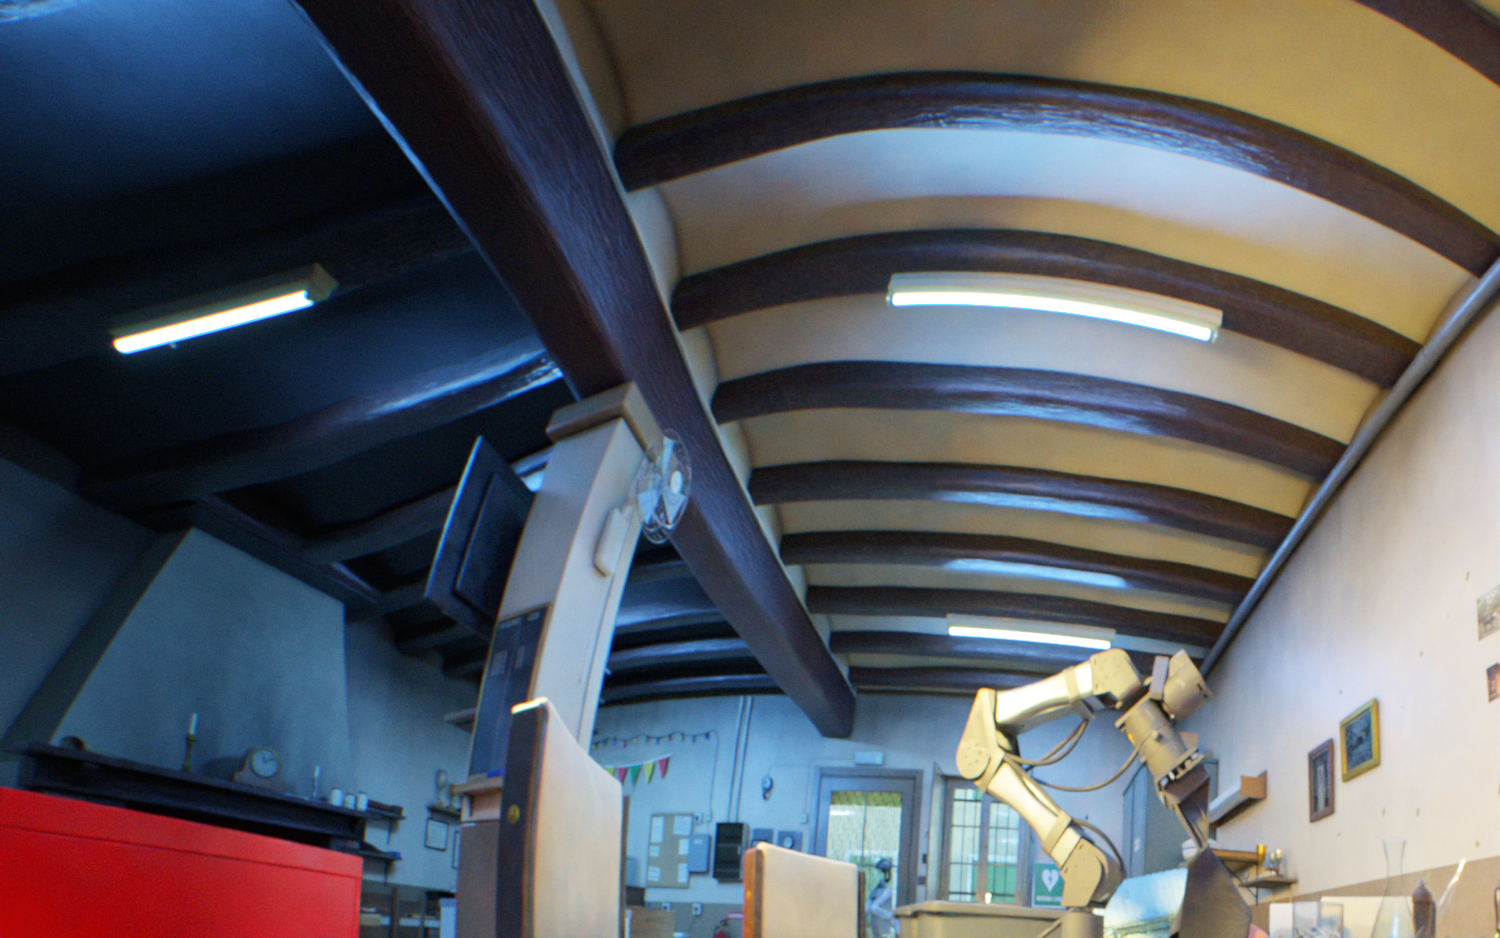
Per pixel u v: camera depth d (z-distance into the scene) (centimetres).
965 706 529.3
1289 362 213.7
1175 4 63.8
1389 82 87.5
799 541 277.1
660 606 288.1
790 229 101.2
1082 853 85.5
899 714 507.5
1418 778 210.0
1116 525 329.3
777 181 79.9
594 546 105.0
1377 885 235.9
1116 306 161.3
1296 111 100.6
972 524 309.9
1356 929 161.6
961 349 188.2
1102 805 574.0
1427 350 176.6
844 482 234.0
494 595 80.0
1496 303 148.5
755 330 138.6
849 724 478.9
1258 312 172.3
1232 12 67.3
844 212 106.3
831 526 281.7
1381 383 202.6
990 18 56.7
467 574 62.8
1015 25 61.3
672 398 120.9
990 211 128.4
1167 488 290.0
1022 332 188.5
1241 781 347.3
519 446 96.4
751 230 92.1
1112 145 112.1
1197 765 85.1
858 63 53.6
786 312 138.2
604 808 37.4
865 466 236.4
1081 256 146.1
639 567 231.8
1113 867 88.2
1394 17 58.6
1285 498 303.9
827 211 102.5
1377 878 236.0
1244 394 230.4
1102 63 80.1
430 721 171.6
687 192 61.3
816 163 81.4
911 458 244.3
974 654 441.4
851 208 106.2
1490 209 124.9
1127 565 349.9
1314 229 149.4
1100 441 260.5
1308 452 248.3
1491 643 171.1
